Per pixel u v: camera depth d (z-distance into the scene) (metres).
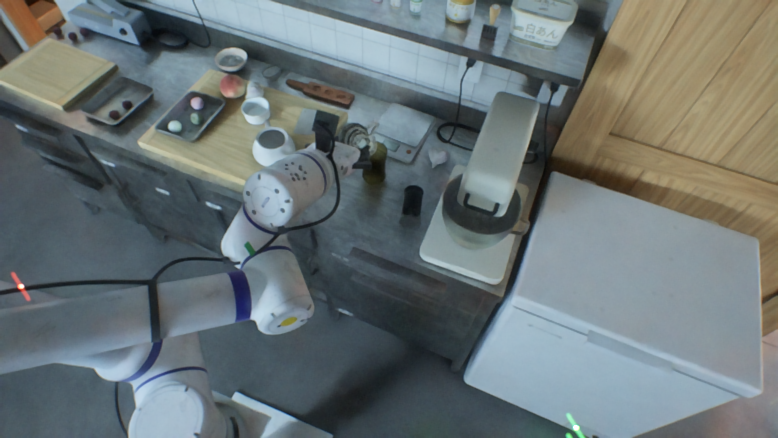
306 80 1.709
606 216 1.333
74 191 2.091
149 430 0.944
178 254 2.194
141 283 0.698
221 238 1.856
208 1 1.687
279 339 1.975
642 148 1.370
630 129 1.349
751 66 1.091
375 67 1.604
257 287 0.764
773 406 1.871
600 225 1.315
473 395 1.866
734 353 1.113
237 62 1.721
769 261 1.507
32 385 1.842
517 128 1.089
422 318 1.580
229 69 1.685
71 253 2.182
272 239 0.803
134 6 1.817
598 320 1.152
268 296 0.763
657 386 1.242
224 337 1.974
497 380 1.686
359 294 1.646
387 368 1.918
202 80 1.649
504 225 1.269
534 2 1.094
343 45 1.587
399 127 1.542
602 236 1.294
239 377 1.881
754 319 1.165
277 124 1.535
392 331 1.794
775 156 1.232
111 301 0.664
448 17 1.178
